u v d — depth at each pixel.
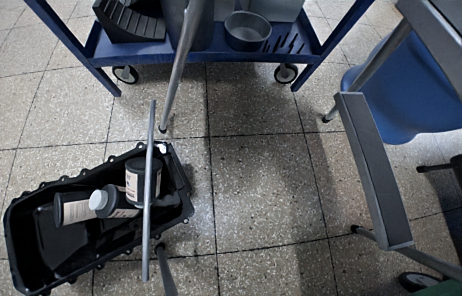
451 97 0.325
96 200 0.325
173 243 0.429
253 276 0.416
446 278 0.411
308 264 0.433
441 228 0.486
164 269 0.263
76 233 0.373
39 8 0.237
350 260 0.441
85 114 0.530
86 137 0.504
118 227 0.423
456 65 0.113
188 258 0.420
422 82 0.361
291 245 0.446
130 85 0.578
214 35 0.461
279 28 0.494
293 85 0.579
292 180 0.507
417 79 0.368
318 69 0.669
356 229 0.447
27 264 0.289
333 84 0.648
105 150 0.496
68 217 0.319
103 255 0.298
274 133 0.554
